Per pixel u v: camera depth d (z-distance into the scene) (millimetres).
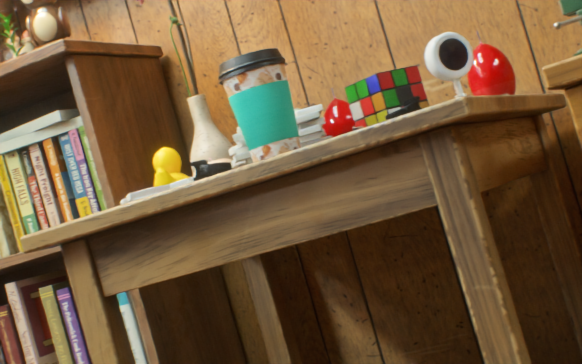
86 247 1457
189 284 1925
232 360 1983
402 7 1865
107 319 1453
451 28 1832
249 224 1360
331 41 1923
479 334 1240
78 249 1460
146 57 2013
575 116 1240
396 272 1906
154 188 1490
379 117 1391
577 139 1761
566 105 1728
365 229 1924
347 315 1951
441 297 1875
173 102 2065
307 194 1324
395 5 1870
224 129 2025
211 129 1780
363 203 1295
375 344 1932
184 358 1845
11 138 1891
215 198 1377
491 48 1613
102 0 2113
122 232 1439
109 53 1885
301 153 1276
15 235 1943
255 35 1984
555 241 1681
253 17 1983
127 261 1439
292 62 1957
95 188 1826
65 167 1869
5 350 1937
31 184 1889
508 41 1794
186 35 1832
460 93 1443
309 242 1971
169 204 1356
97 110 1820
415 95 1406
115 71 1903
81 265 1460
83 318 1465
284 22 1960
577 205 1770
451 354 1876
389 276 1912
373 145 1241
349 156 1298
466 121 1285
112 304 1472
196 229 1392
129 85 1932
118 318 1476
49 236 1435
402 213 1275
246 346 2040
